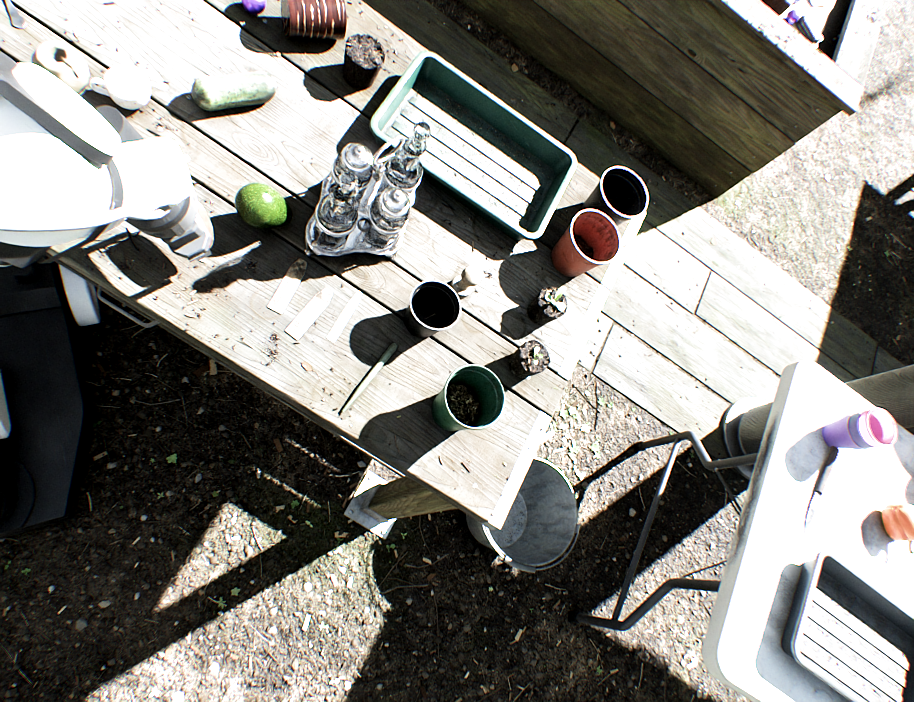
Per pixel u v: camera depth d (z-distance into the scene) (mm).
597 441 2096
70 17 1045
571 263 1192
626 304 2300
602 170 2440
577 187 1321
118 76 1000
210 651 1555
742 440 2236
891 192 3046
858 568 1377
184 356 1722
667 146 2514
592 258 1249
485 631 1799
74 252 946
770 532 1322
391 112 1192
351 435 1015
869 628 1340
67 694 1437
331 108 1169
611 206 1304
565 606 1902
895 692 1314
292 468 1735
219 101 1056
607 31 2239
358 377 1045
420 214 1172
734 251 2565
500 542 1873
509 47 2447
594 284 1267
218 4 1147
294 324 1030
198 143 1061
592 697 1855
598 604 1943
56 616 1468
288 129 1126
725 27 2043
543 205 1255
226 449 1697
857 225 2885
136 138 709
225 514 1651
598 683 1872
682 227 2503
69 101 434
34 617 1453
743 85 2171
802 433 1429
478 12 2420
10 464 1358
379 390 1051
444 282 1150
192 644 1543
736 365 2402
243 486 1684
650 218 2458
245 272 1028
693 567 2094
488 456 1086
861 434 1354
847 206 2895
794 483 1381
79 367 1536
